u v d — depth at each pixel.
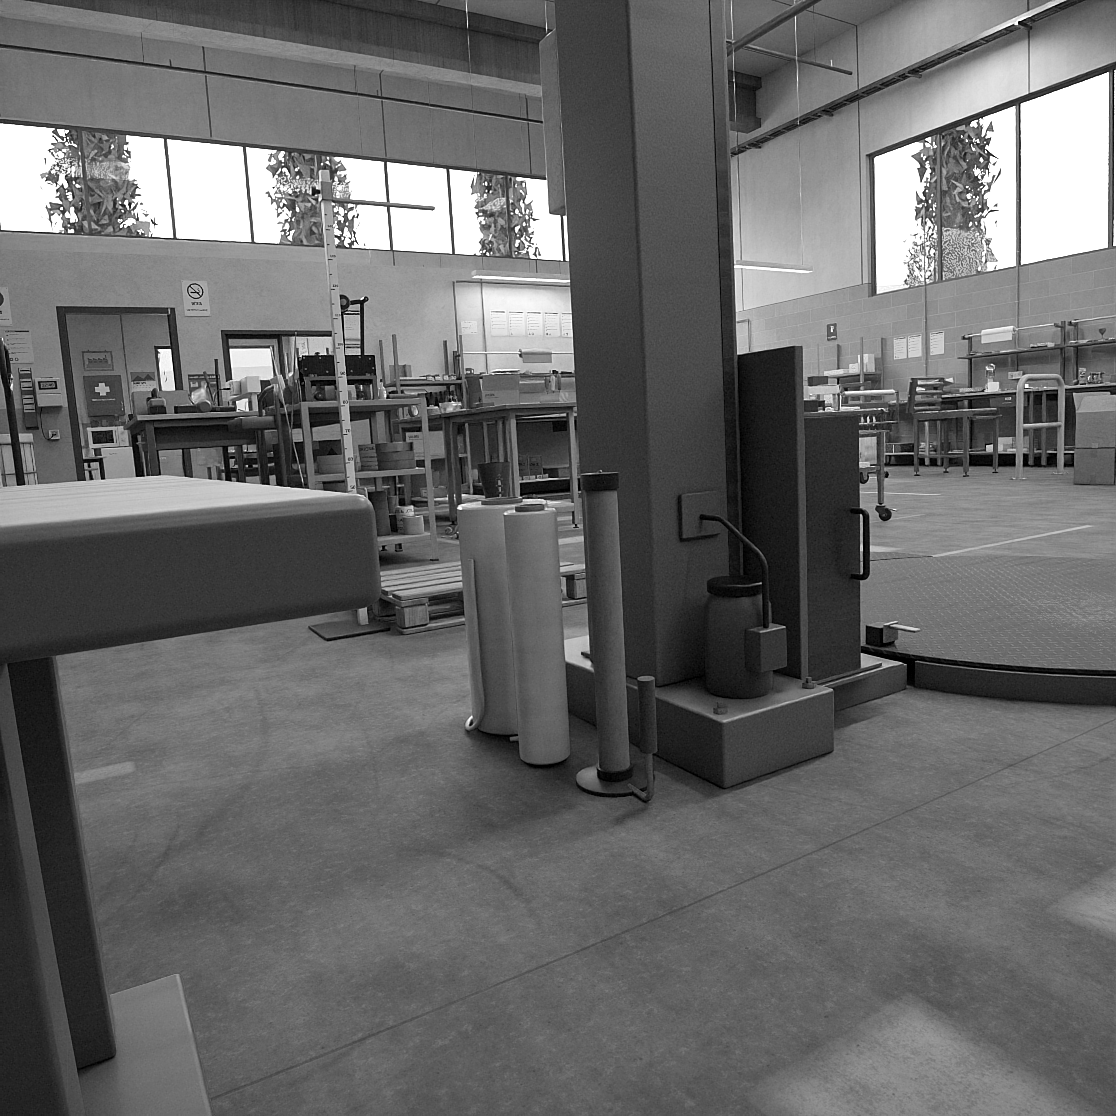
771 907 1.118
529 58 11.222
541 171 13.737
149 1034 0.686
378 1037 0.910
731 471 1.732
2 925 0.266
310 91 11.765
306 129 11.789
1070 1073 0.794
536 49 11.261
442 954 1.057
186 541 0.220
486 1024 0.923
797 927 1.069
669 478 1.654
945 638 2.127
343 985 1.004
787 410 1.643
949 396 10.208
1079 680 1.801
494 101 13.201
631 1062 0.853
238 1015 0.957
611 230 1.636
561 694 1.633
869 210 11.795
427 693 2.183
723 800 1.454
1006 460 10.438
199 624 0.224
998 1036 0.852
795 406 1.624
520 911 1.146
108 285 7.629
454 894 1.199
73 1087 0.308
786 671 1.731
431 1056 0.877
